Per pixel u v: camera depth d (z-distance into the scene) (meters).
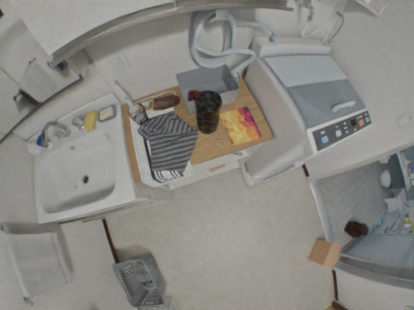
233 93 0.723
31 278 0.277
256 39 0.607
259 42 0.599
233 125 0.773
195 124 0.775
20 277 0.215
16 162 0.510
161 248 1.296
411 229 0.618
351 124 0.558
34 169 0.651
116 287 0.969
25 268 0.279
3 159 0.403
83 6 0.167
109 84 0.655
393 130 0.485
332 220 1.349
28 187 0.573
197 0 0.270
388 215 1.233
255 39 0.611
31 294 0.209
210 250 1.299
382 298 0.350
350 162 0.892
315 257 1.142
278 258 1.260
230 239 1.330
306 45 0.620
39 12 0.107
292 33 0.659
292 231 1.338
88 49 0.435
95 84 0.608
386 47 0.334
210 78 0.826
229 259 1.272
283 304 1.079
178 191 1.460
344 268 0.997
